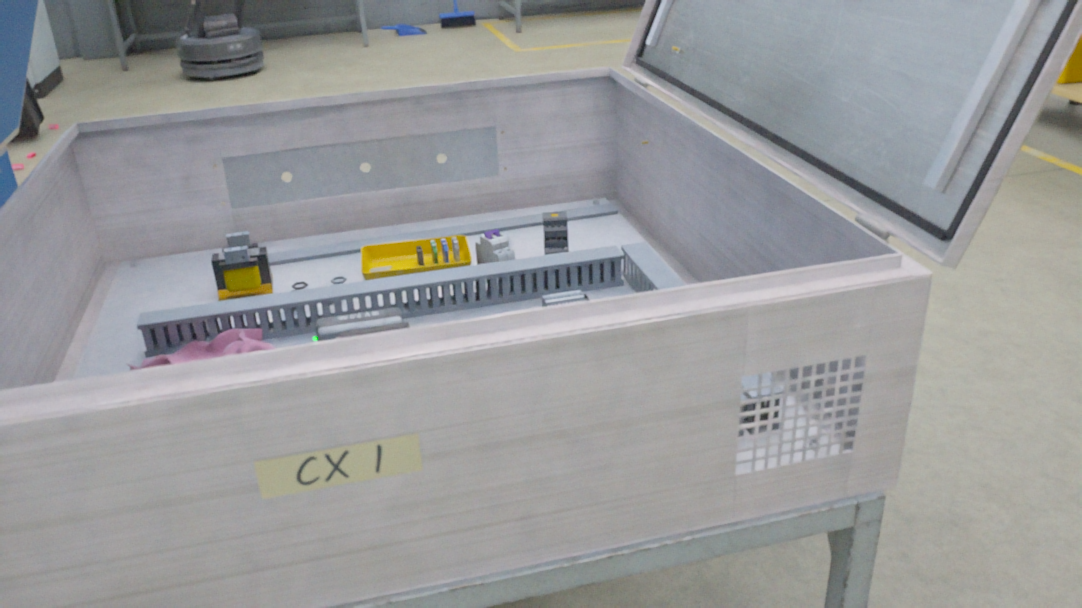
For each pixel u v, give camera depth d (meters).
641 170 1.847
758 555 1.669
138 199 1.780
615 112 1.946
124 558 0.878
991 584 1.573
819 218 1.184
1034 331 2.362
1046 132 3.916
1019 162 3.573
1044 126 3.997
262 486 0.880
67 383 0.812
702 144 1.523
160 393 0.818
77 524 0.849
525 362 0.893
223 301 1.458
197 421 0.833
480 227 1.834
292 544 0.919
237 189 1.823
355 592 0.966
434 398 0.885
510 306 1.530
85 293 1.654
